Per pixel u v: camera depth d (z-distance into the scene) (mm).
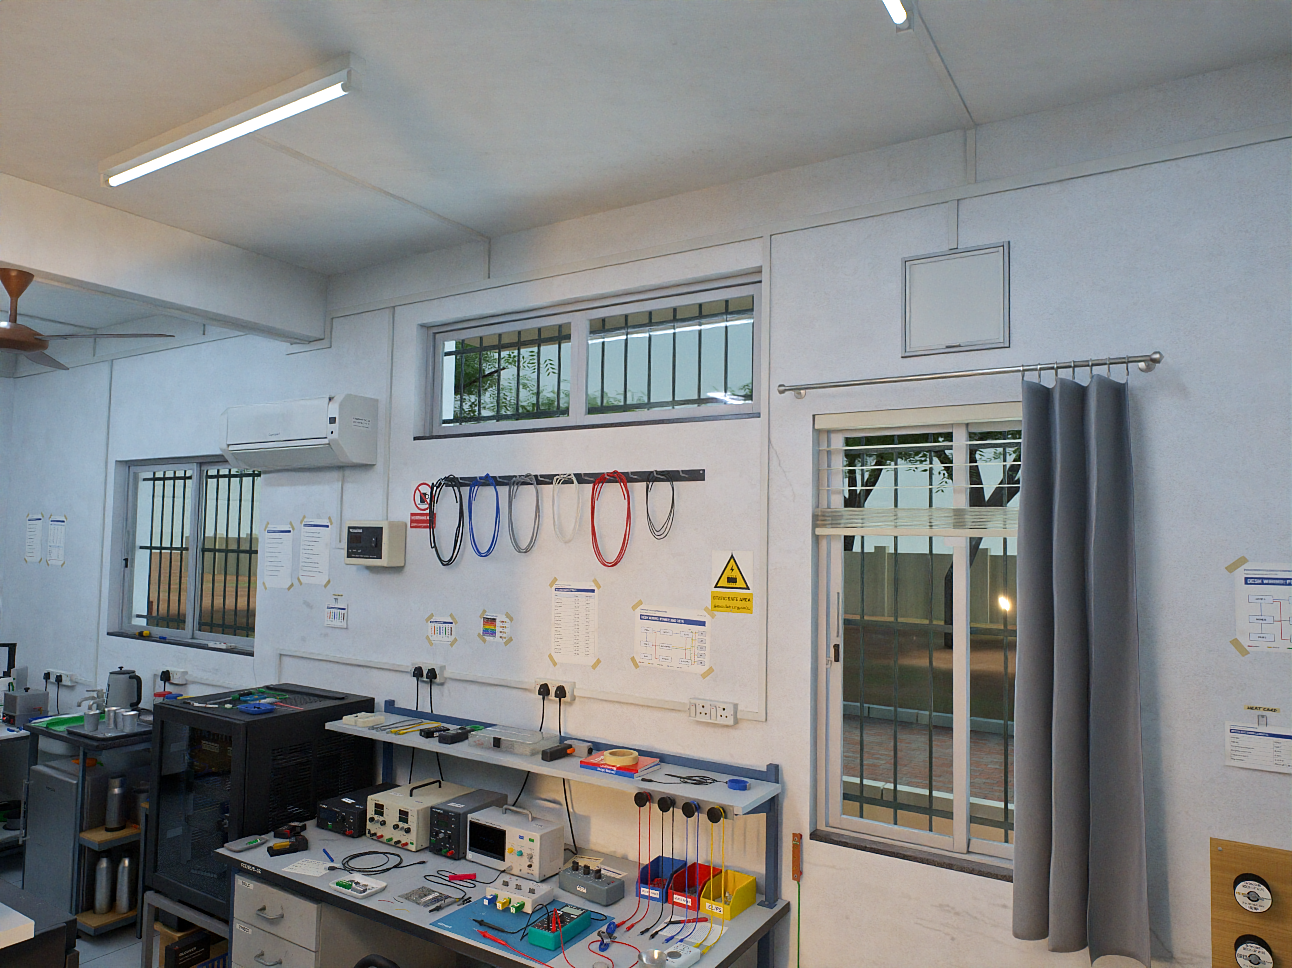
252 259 3654
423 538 3550
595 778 2624
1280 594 2014
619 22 1985
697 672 2831
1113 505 2146
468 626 3389
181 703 3388
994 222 2404
